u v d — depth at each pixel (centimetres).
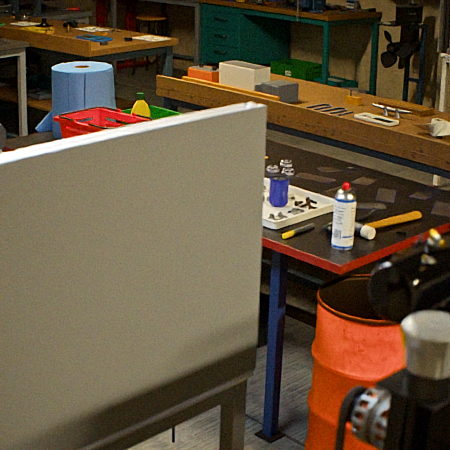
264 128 200.7
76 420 187.6
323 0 762.2
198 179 191.5
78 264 176.2
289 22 856.1
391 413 155.5
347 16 756.0
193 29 960.3
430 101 777.7
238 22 815.1
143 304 191.2
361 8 801.8
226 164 195.9
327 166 372.4
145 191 182.4
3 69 717.6
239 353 217.4
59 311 176.3
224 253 203.6
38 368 176.7
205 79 455.8
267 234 300.3
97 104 396.9
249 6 797.4
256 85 434.9
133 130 177.6
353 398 173.8
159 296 193.7
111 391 192.1
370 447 311.2
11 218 162.4
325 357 308.5
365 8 798.7
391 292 154.4
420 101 754.3
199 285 201.1
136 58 952.2
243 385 224.8
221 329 210.4
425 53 740.3
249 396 368.3
